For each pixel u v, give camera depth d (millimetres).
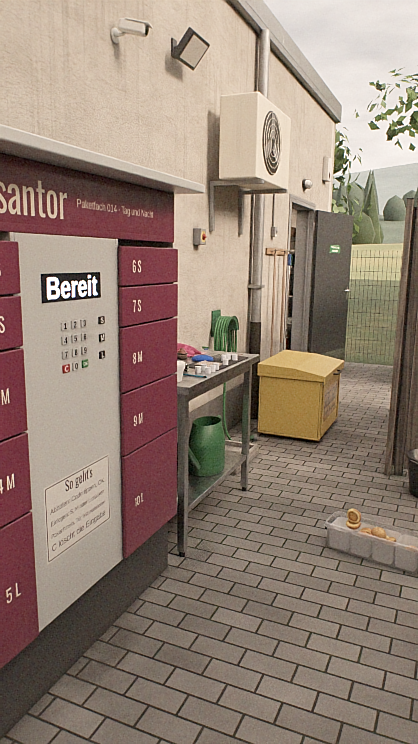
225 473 3188
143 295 2116
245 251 4810
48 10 2351
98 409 1950
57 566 1818
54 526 1783
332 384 4757
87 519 1951
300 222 6932
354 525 2805
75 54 2539
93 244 1831
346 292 7721
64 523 1831
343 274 7580
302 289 7072
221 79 4021
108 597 2190
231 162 3836
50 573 1788
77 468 1869
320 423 4450
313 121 6457
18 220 1509
